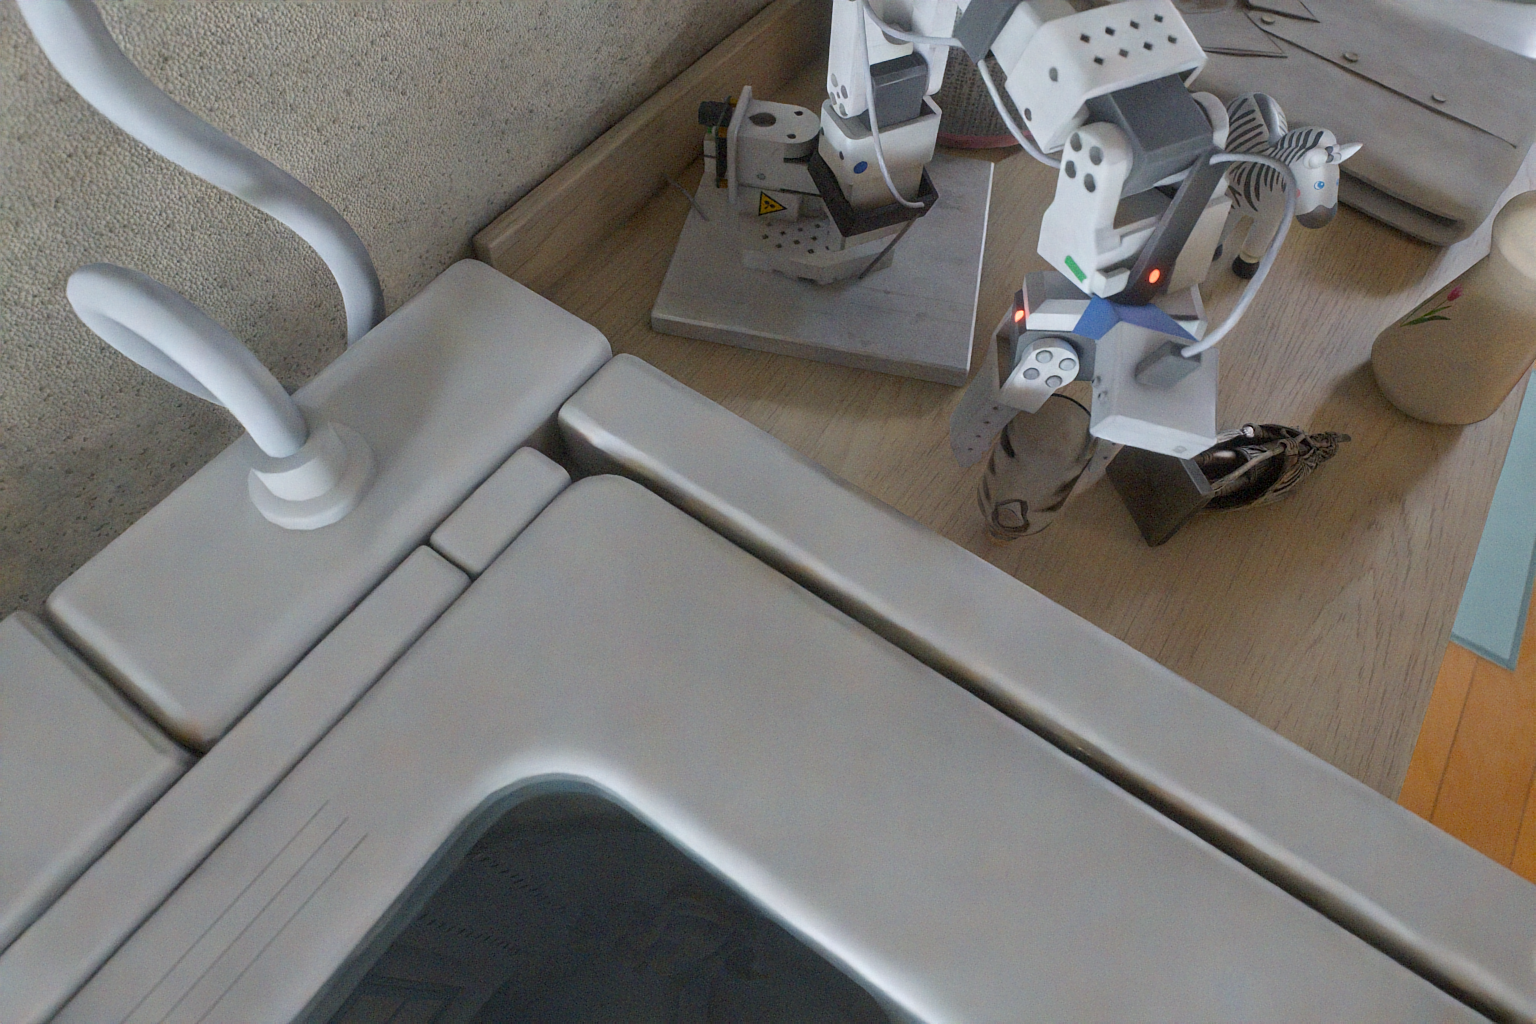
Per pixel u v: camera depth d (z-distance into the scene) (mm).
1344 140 604
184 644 278
